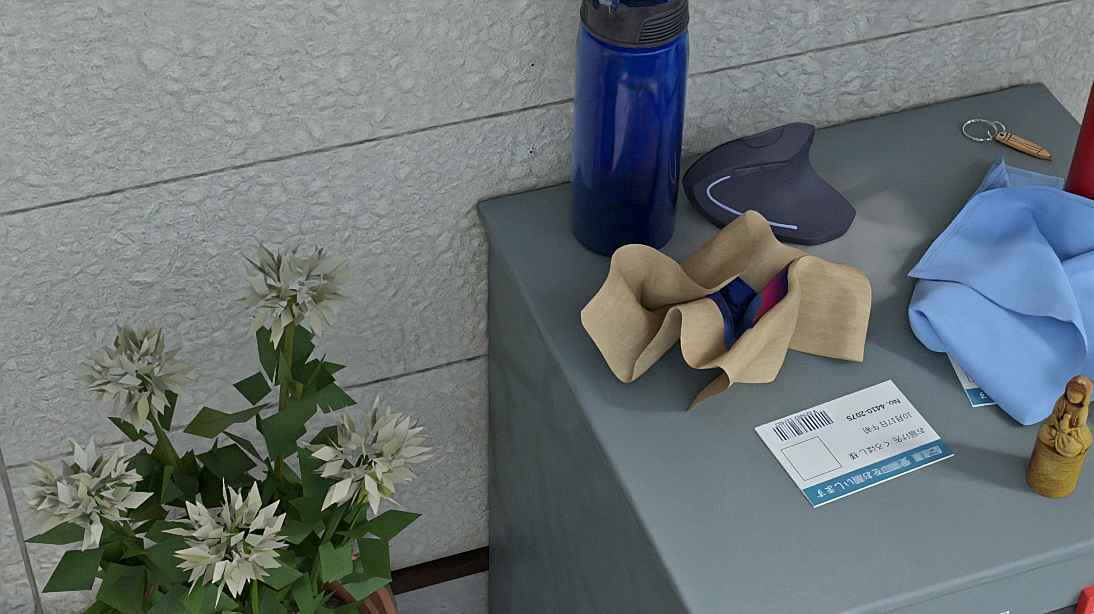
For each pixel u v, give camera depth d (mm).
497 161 1316
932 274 1258
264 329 1160
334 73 1218
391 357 1407
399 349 1405
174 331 1316
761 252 1228
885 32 1364
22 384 1300
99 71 1156
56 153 1184
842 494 1131
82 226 1229
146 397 1116
